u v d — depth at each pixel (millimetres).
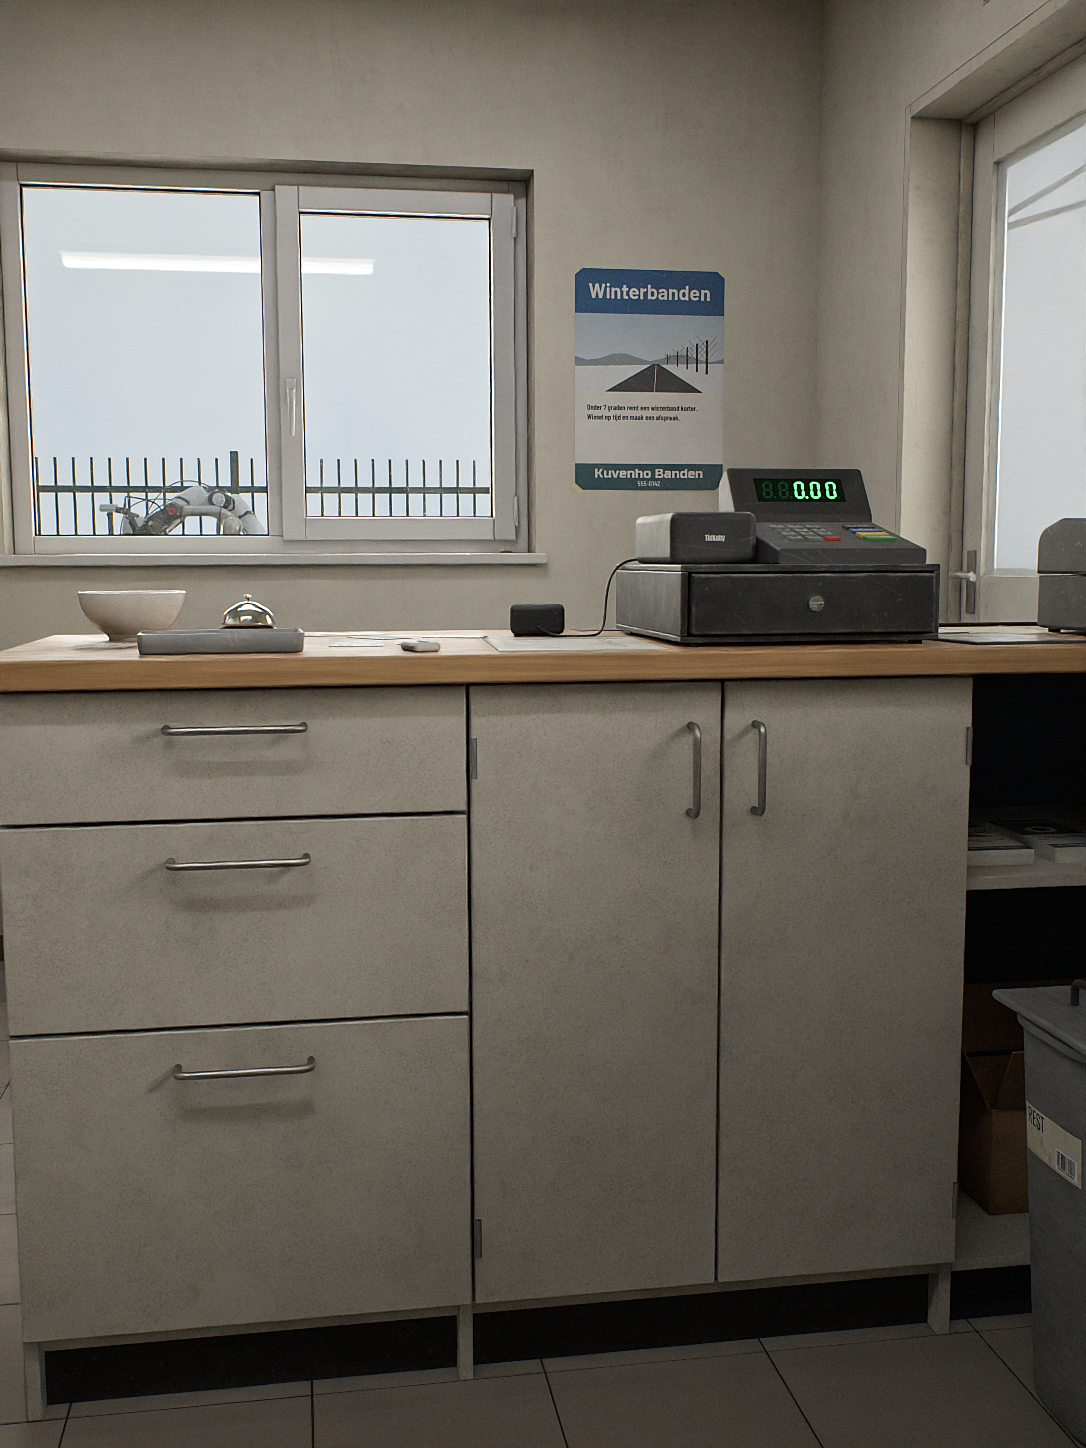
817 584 1853
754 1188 1903
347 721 1747
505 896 1803
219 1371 1865
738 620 1842
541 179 3880
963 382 3492
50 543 3902
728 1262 1909
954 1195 1948
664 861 1832
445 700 1763
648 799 1819
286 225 3886
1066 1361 1753
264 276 3913
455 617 3977
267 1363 1874
